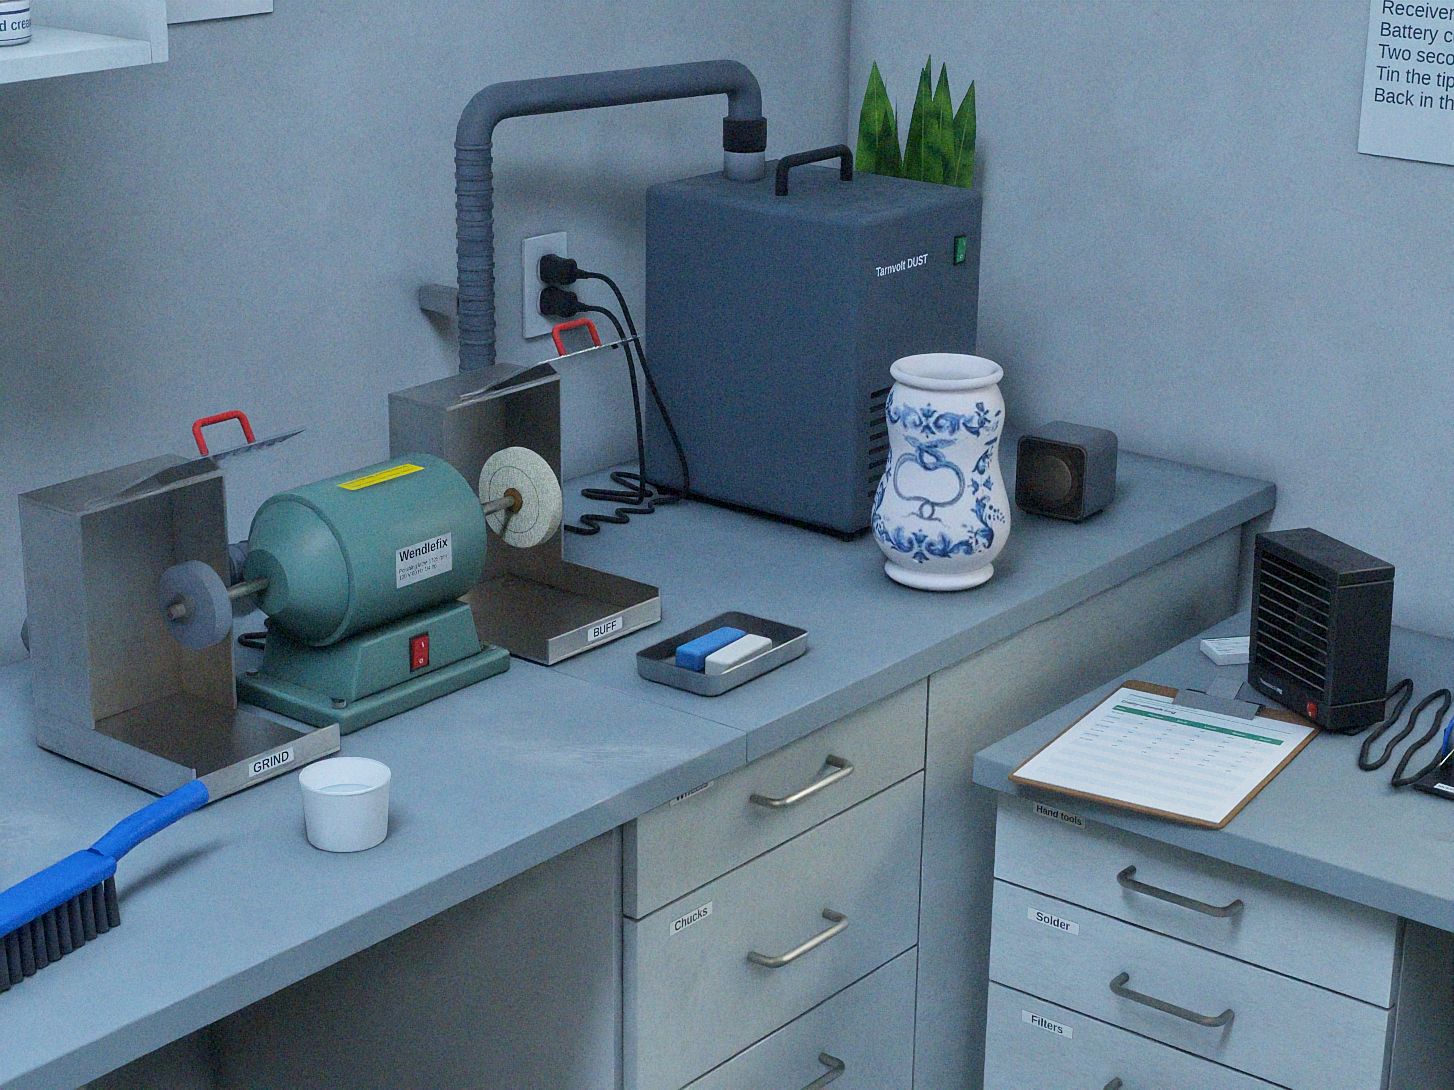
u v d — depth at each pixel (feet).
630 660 8.306
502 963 8.131
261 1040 9.029
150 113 8.208
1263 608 9.260
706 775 7.646
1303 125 9.791
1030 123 10.536
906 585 8.984
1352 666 8.906
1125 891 8.702
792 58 10.708
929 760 8.866
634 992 7.837
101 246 8.168
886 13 10.842
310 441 9.044
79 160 8.034
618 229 10.082
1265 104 9.867
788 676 8.191
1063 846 8.818
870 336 9.220
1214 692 9.209
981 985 9.482
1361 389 9.906
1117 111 10.272
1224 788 8.516
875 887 8.766
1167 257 10.291
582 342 10.056
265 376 8.818
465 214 9.015
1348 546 9.082
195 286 8.498
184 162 8.355
